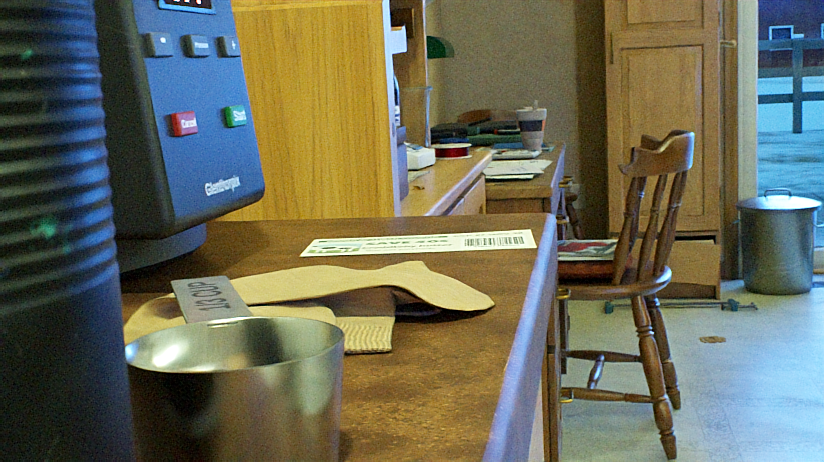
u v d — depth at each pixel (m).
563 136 5.081
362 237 0.723
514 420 0.354
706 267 4.607
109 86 0.531
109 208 0.205
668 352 3.188
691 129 4.529
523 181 2.462
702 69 4.490
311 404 0.280
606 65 4.539
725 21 4.875
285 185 0.906
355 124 0.887
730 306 4.439
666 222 2.874
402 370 0.401
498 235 0.699
